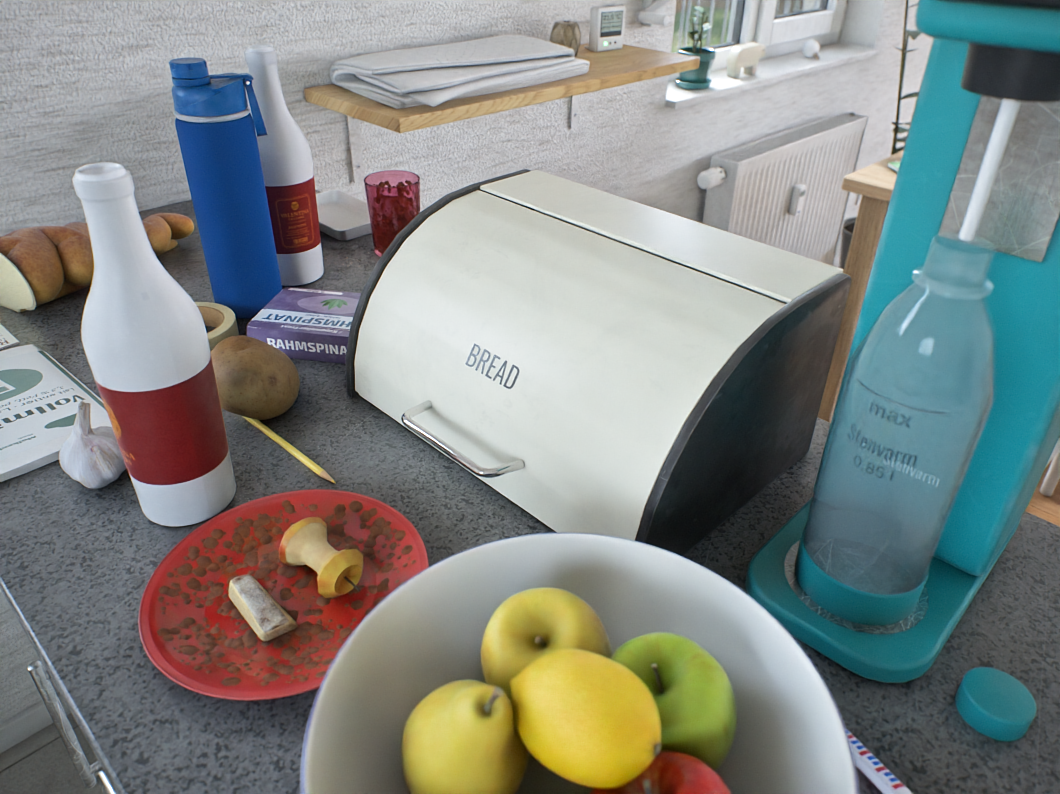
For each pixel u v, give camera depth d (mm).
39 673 785
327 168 1458
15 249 924
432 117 1246
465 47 1444
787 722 435
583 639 434
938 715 515
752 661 465
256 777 471
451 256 740
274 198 961
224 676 511
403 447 744
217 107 827
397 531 624
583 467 605
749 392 595
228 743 489
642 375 593
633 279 655
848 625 547
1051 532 664
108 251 539
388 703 453
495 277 704
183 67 815
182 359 577
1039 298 484
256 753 483
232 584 571
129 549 626
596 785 366
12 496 677
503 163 1766
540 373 640
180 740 490
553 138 1847
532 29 1675
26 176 1126
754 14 2457
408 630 475
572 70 1475
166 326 563
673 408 570
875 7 2767
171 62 818
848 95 2823
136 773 472
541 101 1399
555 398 626
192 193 881
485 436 674
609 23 1688
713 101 2248
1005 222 478
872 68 2873
